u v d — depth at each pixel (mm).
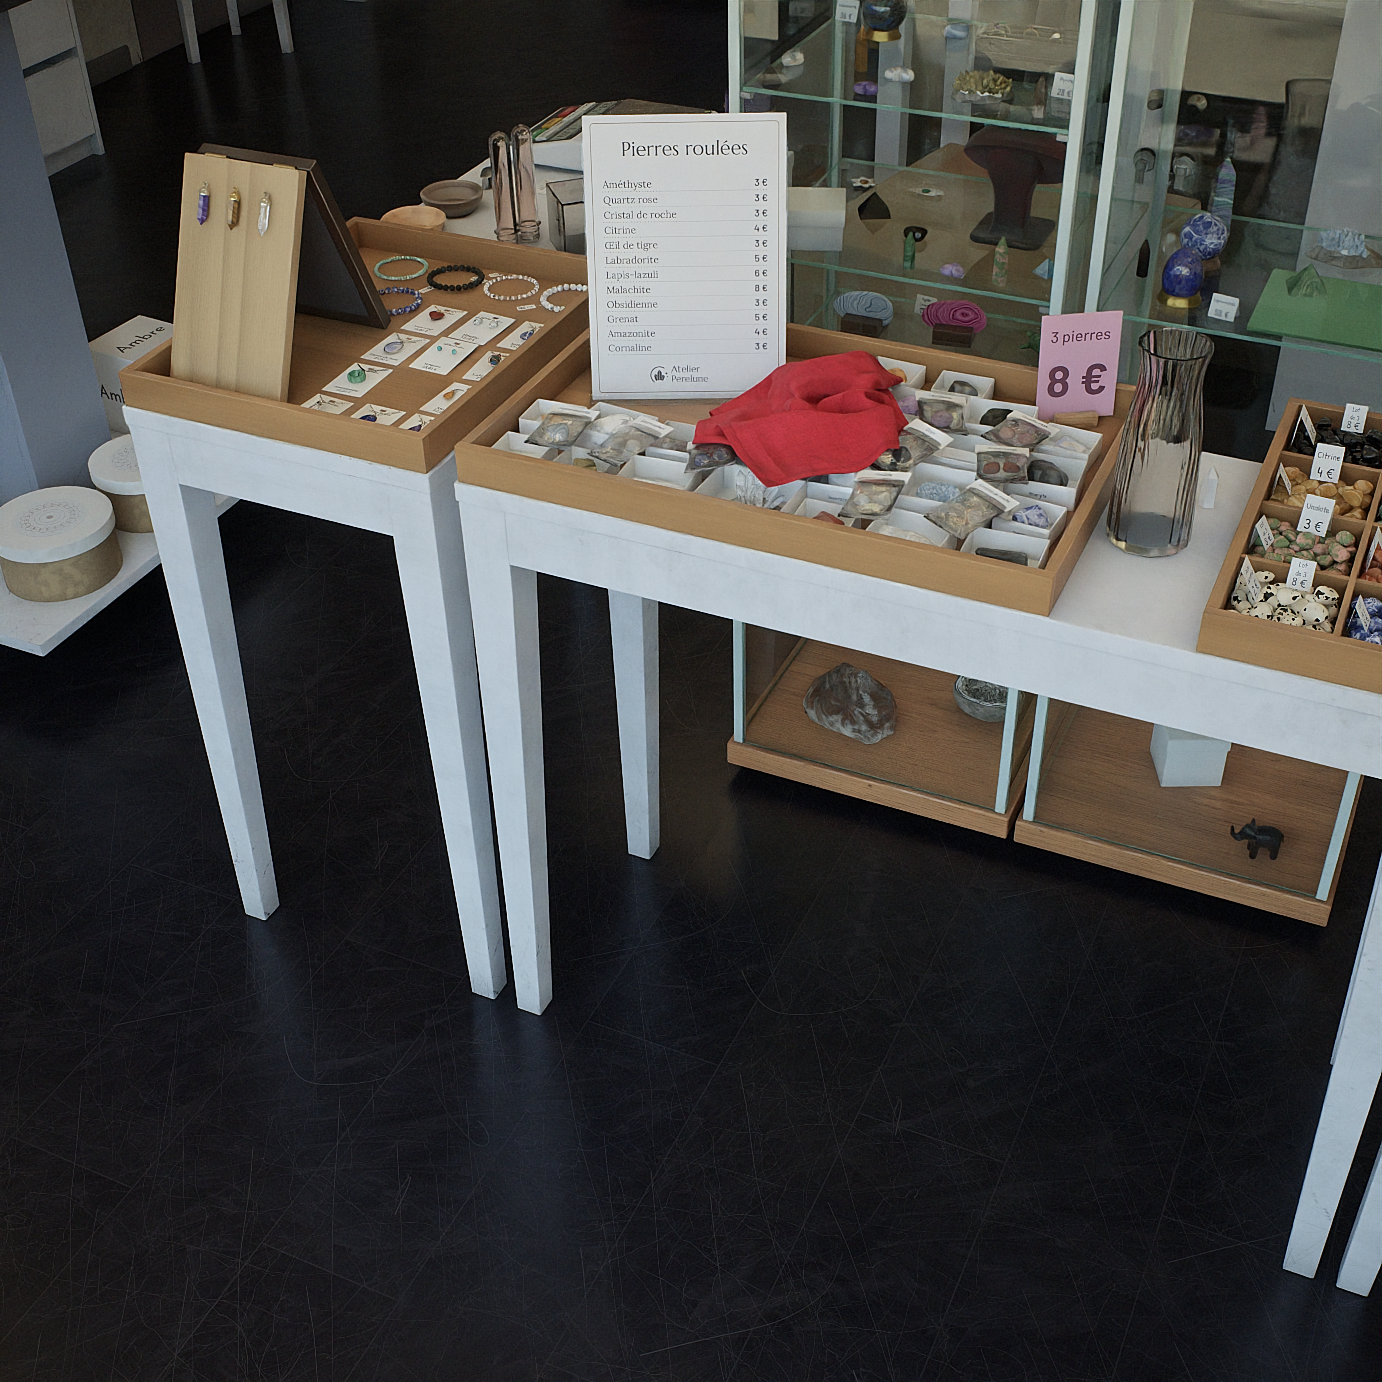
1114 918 2403
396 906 2450
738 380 1924
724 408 1895
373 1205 2055
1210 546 1694
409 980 2339
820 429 1753
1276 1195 2039
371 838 2563
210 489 1985
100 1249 2013
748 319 1898
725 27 5577
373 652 2929
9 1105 2183
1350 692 1513
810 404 1817
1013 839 2534
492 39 5529
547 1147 2117
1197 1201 2035
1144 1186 2054
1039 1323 1914
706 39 5483
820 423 1754
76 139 4701
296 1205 2057
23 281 2854
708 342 1908
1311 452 1773
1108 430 1864
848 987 2313
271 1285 1972
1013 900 2435
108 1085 2205
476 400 1890
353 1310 1944
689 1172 2084
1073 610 1614
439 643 1966
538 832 2115
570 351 1957
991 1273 1966
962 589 1628
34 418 2952
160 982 2344
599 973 2342
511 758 2024
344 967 2360
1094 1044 2227
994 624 1631
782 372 1838
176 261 4217
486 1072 2211
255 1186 2079
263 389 1937
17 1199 2070
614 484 1733
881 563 1650
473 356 2030
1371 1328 1899
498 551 1849
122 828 2592
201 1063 2231
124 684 2873
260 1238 2021
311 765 2699
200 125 4966
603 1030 2263
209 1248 2012
